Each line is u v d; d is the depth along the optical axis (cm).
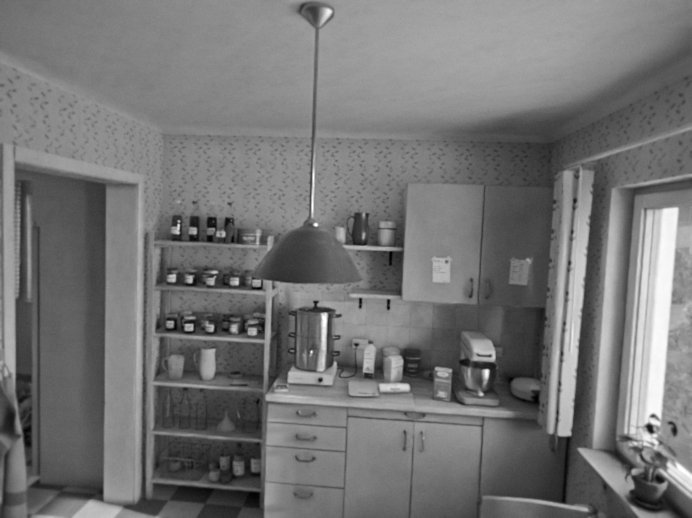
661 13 127.0
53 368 302.3
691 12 125.8
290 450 254.0
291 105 239.7
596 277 220.9
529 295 264.0
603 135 220.1
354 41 154.2
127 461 287.3
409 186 266.1
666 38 142.6
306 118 267.4
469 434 245.3
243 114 263.6
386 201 297.6
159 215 306.7
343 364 304.9
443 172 293.6
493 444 244.6
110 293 281.9
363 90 208.7
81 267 296.7
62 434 304.5
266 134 301.3
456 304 296.5
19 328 517.5
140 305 284.5
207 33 152.3
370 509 252.1
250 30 148.7
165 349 311.6
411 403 245.0
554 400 220.3
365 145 296.6
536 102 217.0
